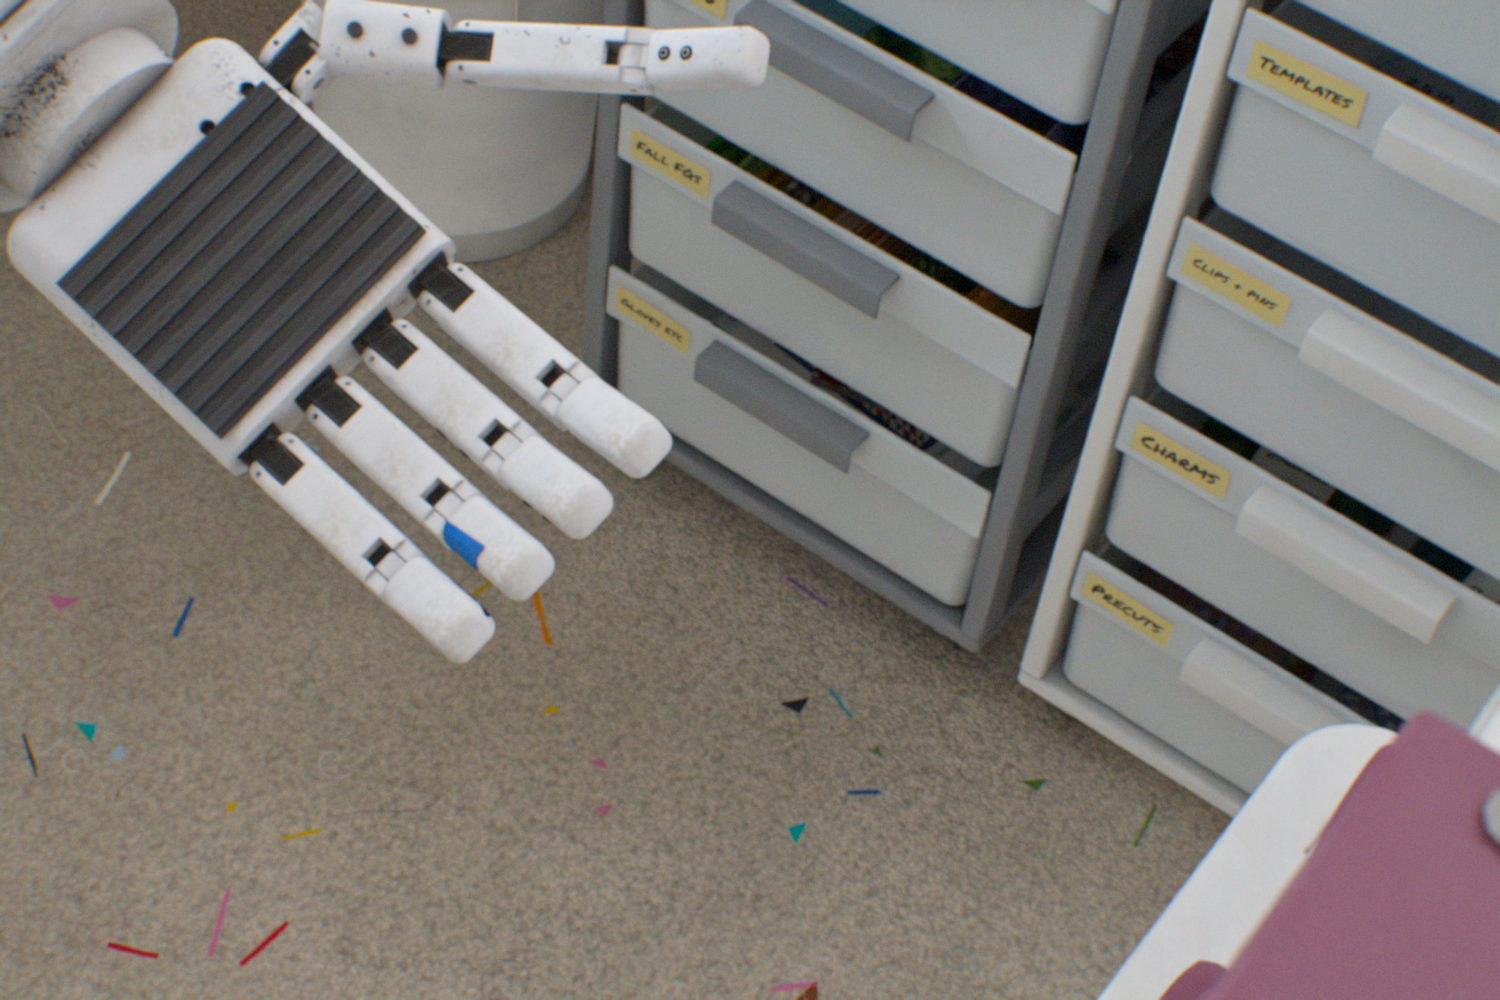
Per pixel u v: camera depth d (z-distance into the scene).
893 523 1.644
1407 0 1.178
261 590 1.723
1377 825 0.258
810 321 1.576
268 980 1.535
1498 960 0.249
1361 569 1.375
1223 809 1.599
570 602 1.740
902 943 1.591
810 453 1.653
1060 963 1.592
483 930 1.570
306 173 0.641
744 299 1.604
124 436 1.800
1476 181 1.178
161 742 1.638
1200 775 1.602
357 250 0.638
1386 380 1.282
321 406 0.642
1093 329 1.488
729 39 0.625
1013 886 1.626
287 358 0.632
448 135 1.833
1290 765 0.788
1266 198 1.298
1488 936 0.251
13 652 1.672
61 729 1.637
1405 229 1.255
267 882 1.578
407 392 0.637
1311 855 0.256
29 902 1.554
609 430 0.607
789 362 1.772
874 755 1.681
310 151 0.643
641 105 1.583
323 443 1.812
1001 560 1.591
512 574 0.597
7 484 1.762
